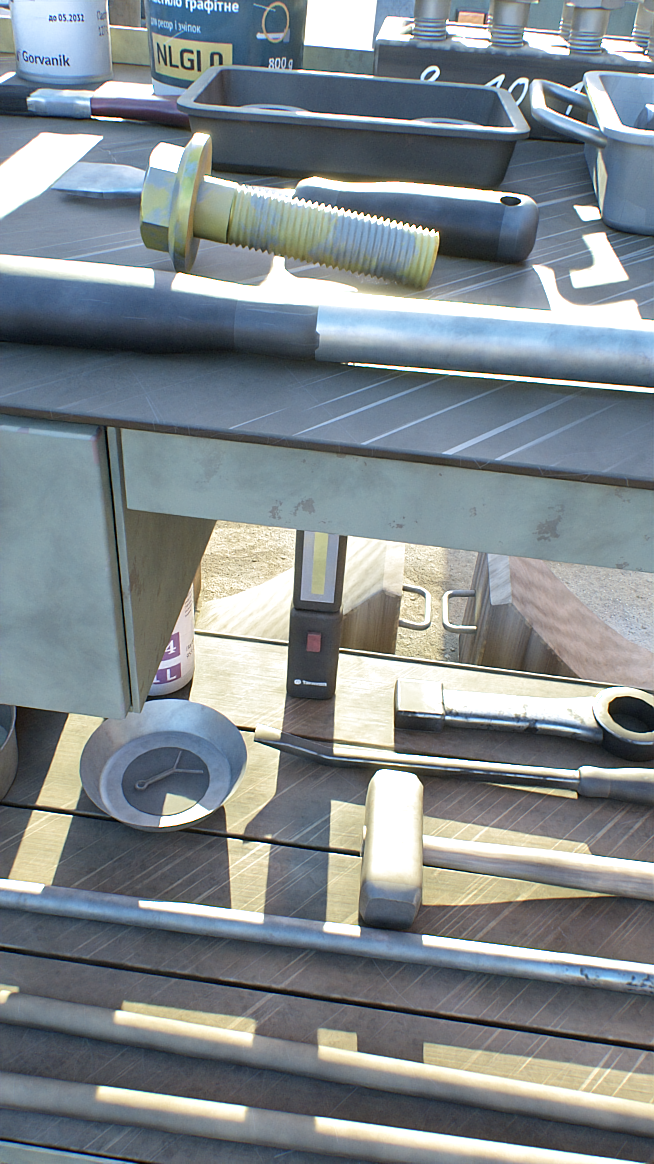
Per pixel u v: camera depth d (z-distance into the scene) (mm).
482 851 784
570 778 871
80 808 831
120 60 697
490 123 527
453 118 541
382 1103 647
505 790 878
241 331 279
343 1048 676
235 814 836
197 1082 650
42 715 917
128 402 265
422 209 376
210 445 264
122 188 406
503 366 282
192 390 273
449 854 780
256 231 336
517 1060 677
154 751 876
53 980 703
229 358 293
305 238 337
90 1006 671
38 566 295
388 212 378
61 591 301
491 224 370
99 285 277
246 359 293
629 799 865
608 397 287
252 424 259
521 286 363
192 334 279
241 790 858
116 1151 613
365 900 736
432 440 258
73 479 273
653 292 367
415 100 537
